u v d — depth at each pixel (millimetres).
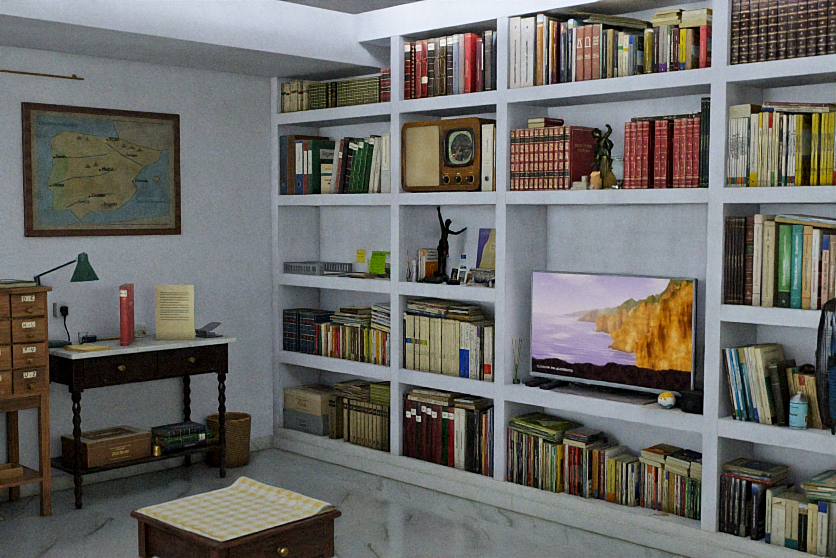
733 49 4025
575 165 4637
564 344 4776
